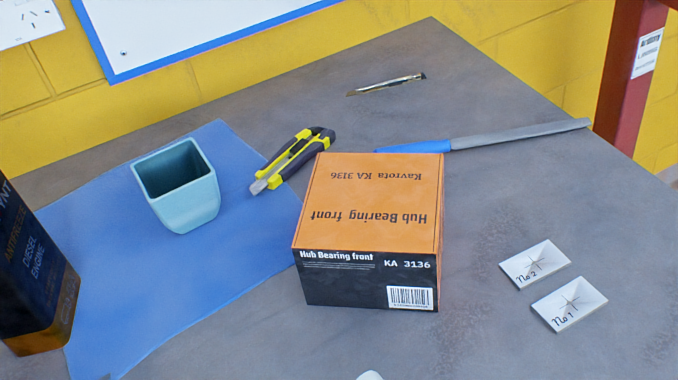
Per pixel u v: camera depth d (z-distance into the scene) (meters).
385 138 0.907
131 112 0.985
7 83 0.873
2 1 0.769
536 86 1.395
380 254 0.625
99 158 0.964
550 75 1.395
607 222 0.740
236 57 1.013
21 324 0.671
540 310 0.659
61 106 0.928
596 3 1.327
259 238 0.795
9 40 0.799
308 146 0.890
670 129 1.769
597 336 0.635
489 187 0.808
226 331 0.700
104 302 0.752
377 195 0.679
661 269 0.683
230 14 0.946
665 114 1.711
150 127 1.005
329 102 0.990
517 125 0.889
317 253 0.640
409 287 0.655
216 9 0.931
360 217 0.659
